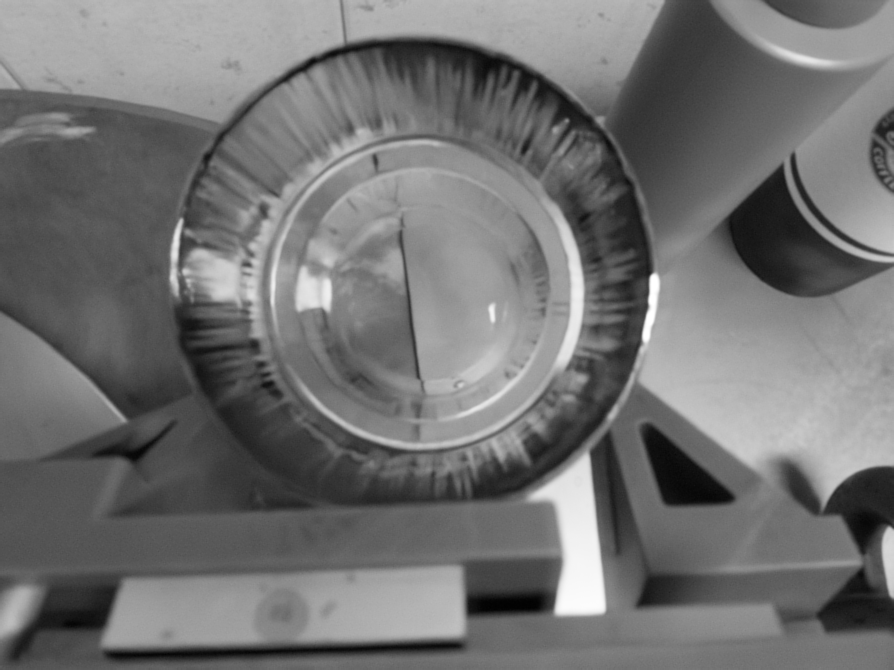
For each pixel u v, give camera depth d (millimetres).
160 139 303
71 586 81
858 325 295
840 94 148
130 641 68
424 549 71
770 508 99
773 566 92
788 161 254
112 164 298
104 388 269
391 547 71
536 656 62
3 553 74
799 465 274
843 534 95
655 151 185
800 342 291
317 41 376
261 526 74
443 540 71
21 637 73
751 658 61
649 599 99
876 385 287
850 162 219
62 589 81
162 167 299
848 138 217
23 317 275
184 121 307
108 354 273
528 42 401
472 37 390
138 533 74
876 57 139
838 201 232
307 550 72
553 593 77
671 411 115
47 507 78
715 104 158
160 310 280
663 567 93
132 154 300
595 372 123
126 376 271
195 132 306
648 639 70
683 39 154
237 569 71
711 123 164
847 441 279
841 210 233
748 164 175
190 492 101
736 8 140
